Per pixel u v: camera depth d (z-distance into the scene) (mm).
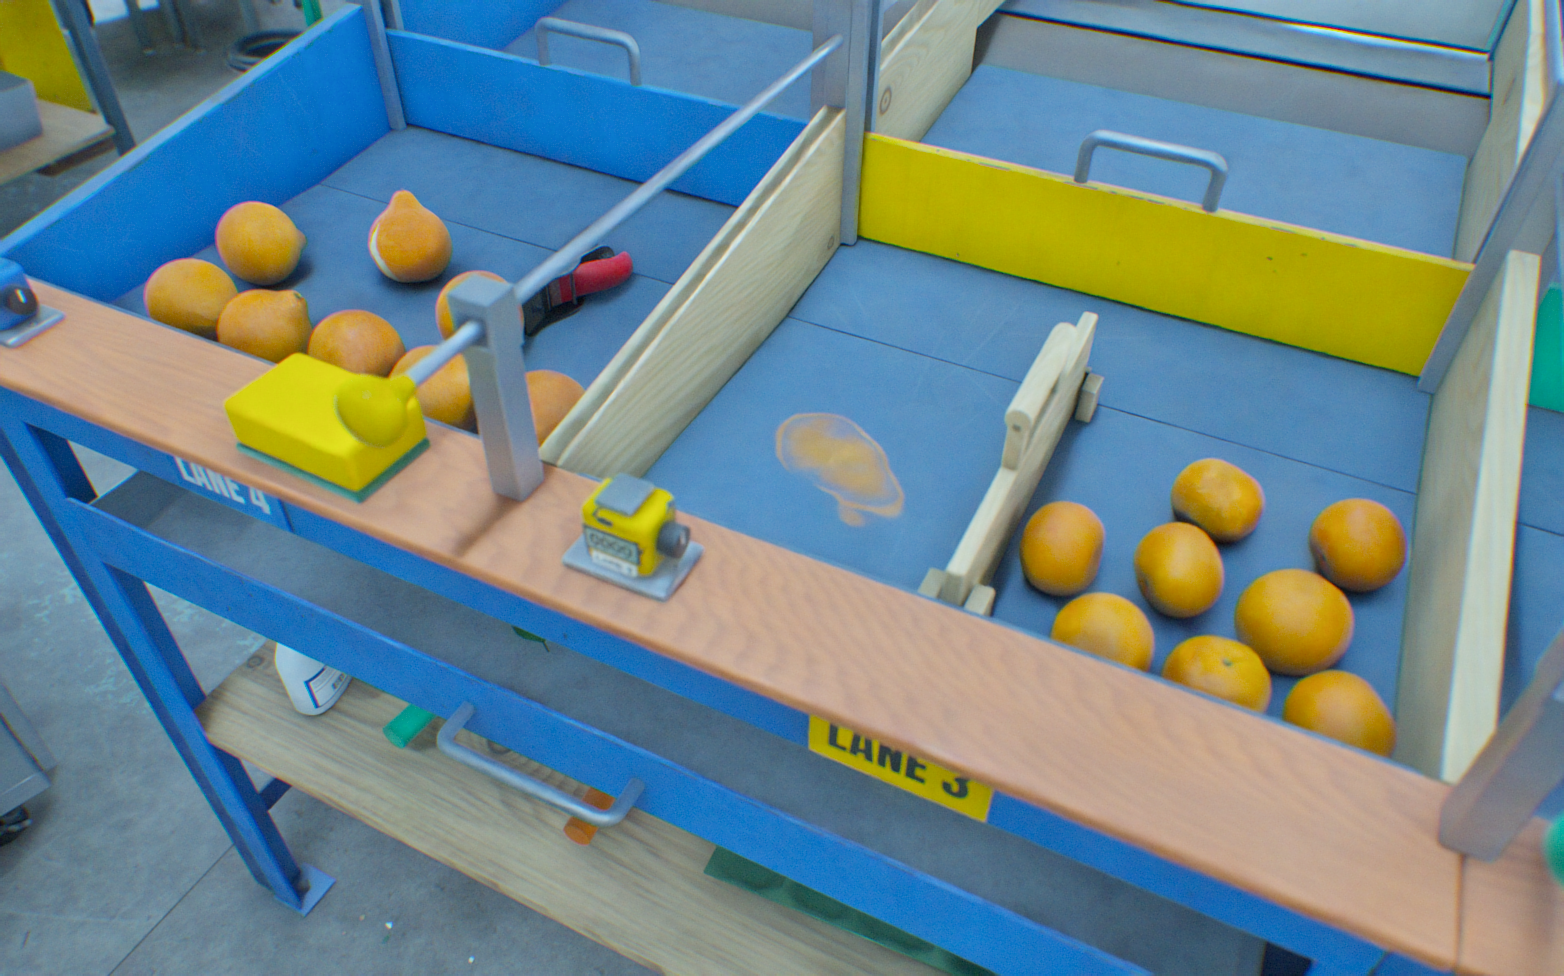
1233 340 966
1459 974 493
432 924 1534
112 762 1718
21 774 1529
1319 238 889
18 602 1958
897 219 1048
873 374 942
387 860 1604
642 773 831
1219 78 1248
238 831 1440
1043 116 1230
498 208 1138
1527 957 491
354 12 1155
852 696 591
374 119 1224
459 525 683
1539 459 860
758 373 940
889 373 943
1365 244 880
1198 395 920
